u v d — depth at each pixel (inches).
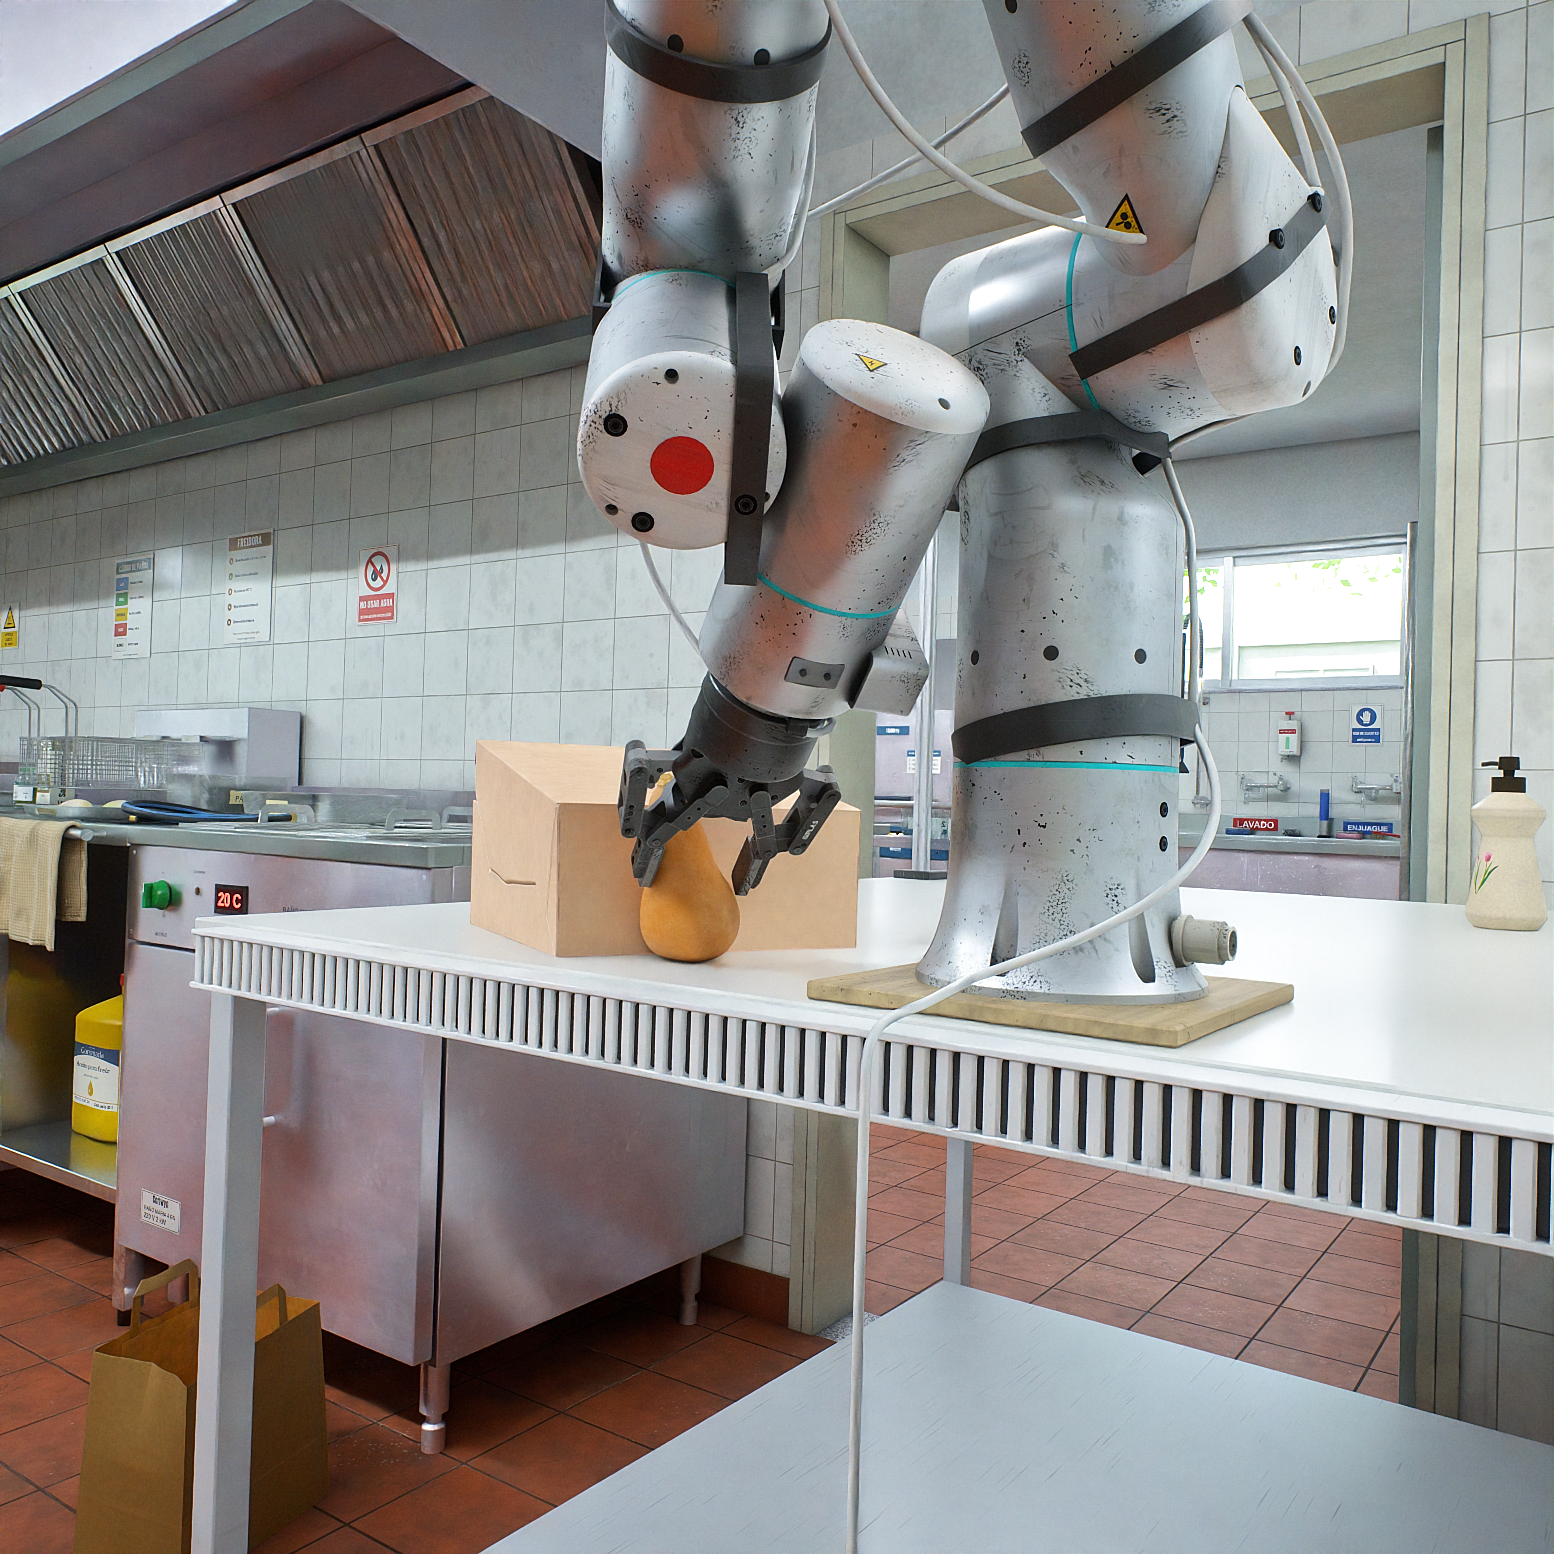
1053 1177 134.89
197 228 117.80
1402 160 141.77
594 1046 28.84
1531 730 68.65
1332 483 248.15
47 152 119.06
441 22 70.85
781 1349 90.50
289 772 128.39
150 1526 61.20
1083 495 26.29
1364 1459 59.36
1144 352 25.54
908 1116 24.40
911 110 91.55
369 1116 74.13
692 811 30.80
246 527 136.48
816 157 96.10
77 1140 103.90
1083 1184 132.69
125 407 138.98
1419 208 152.76
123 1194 88.80
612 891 34.08
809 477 24.55
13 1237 108.05
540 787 34.98
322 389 121.06
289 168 107.63
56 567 159.31
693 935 32.26
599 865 33.91
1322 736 247.84
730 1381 85.27
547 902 33.95
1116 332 25.54
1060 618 26.26
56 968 110.21
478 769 40.73
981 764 27.22
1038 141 24.72
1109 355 25.94
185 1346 69.79
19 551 164.86
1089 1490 55.93
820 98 96.05
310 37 99.56
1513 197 69.87
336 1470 72.66
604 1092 83.64
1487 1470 58.69
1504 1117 18.93
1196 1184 20.93
